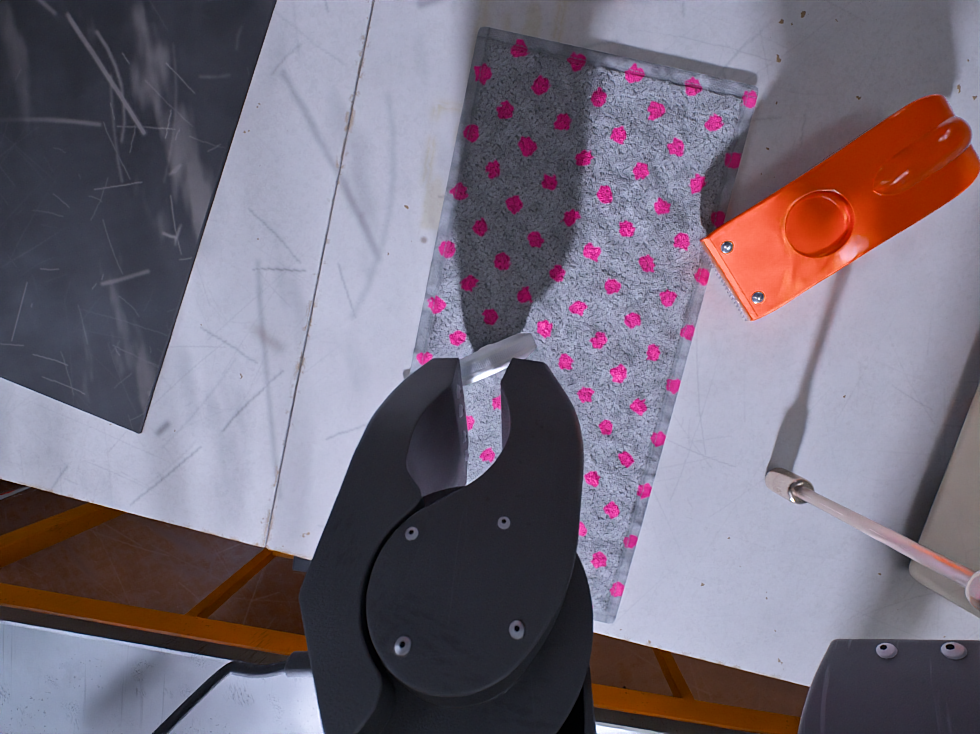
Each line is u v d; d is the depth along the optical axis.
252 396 0.246
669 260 0.226
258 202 0.234
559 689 0.078
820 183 0.193
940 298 0.228
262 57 0.225
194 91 0.225
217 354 0.244
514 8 0.219
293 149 0.230
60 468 0.254
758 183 0.225
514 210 0.226
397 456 0.110
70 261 0.237
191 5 0.221
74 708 0.323
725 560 0.248
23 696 0.324
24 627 0.317
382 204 0.232
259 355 0.243
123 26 0.223
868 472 0.240
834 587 0.248
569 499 0.098
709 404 0.238
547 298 0.230
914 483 0.240
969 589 0.132
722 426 0.239
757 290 0.205
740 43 0.218
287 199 0.233
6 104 0.229
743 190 0.225
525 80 0.219
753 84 0.220
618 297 0.229
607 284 0.229
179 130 0.228
